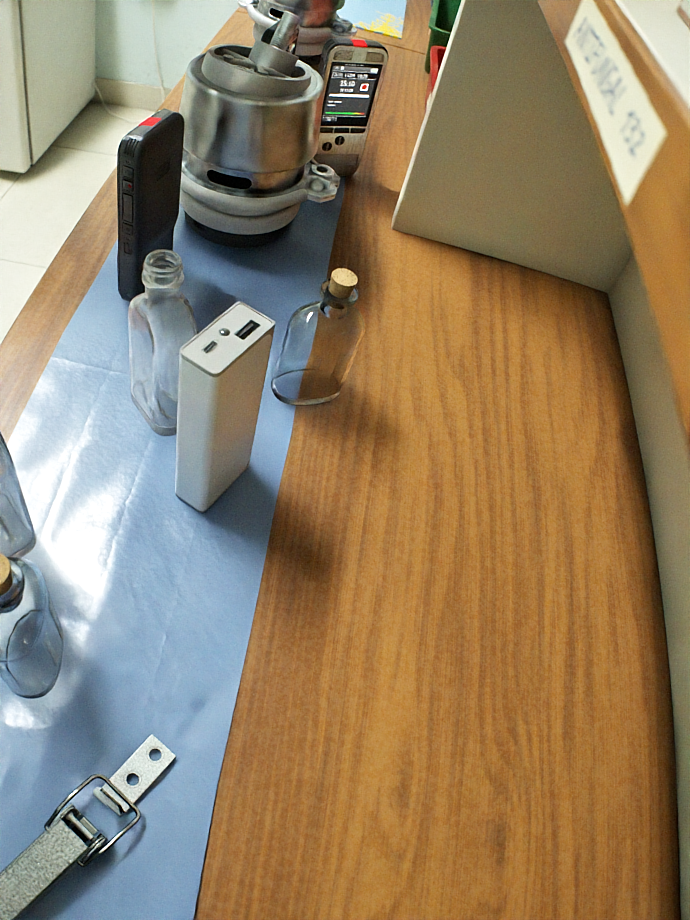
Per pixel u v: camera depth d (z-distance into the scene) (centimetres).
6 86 162.7
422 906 26.8
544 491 41.7
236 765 29.3
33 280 166.7
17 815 25.9
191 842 26.8
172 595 33.4
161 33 201.8
